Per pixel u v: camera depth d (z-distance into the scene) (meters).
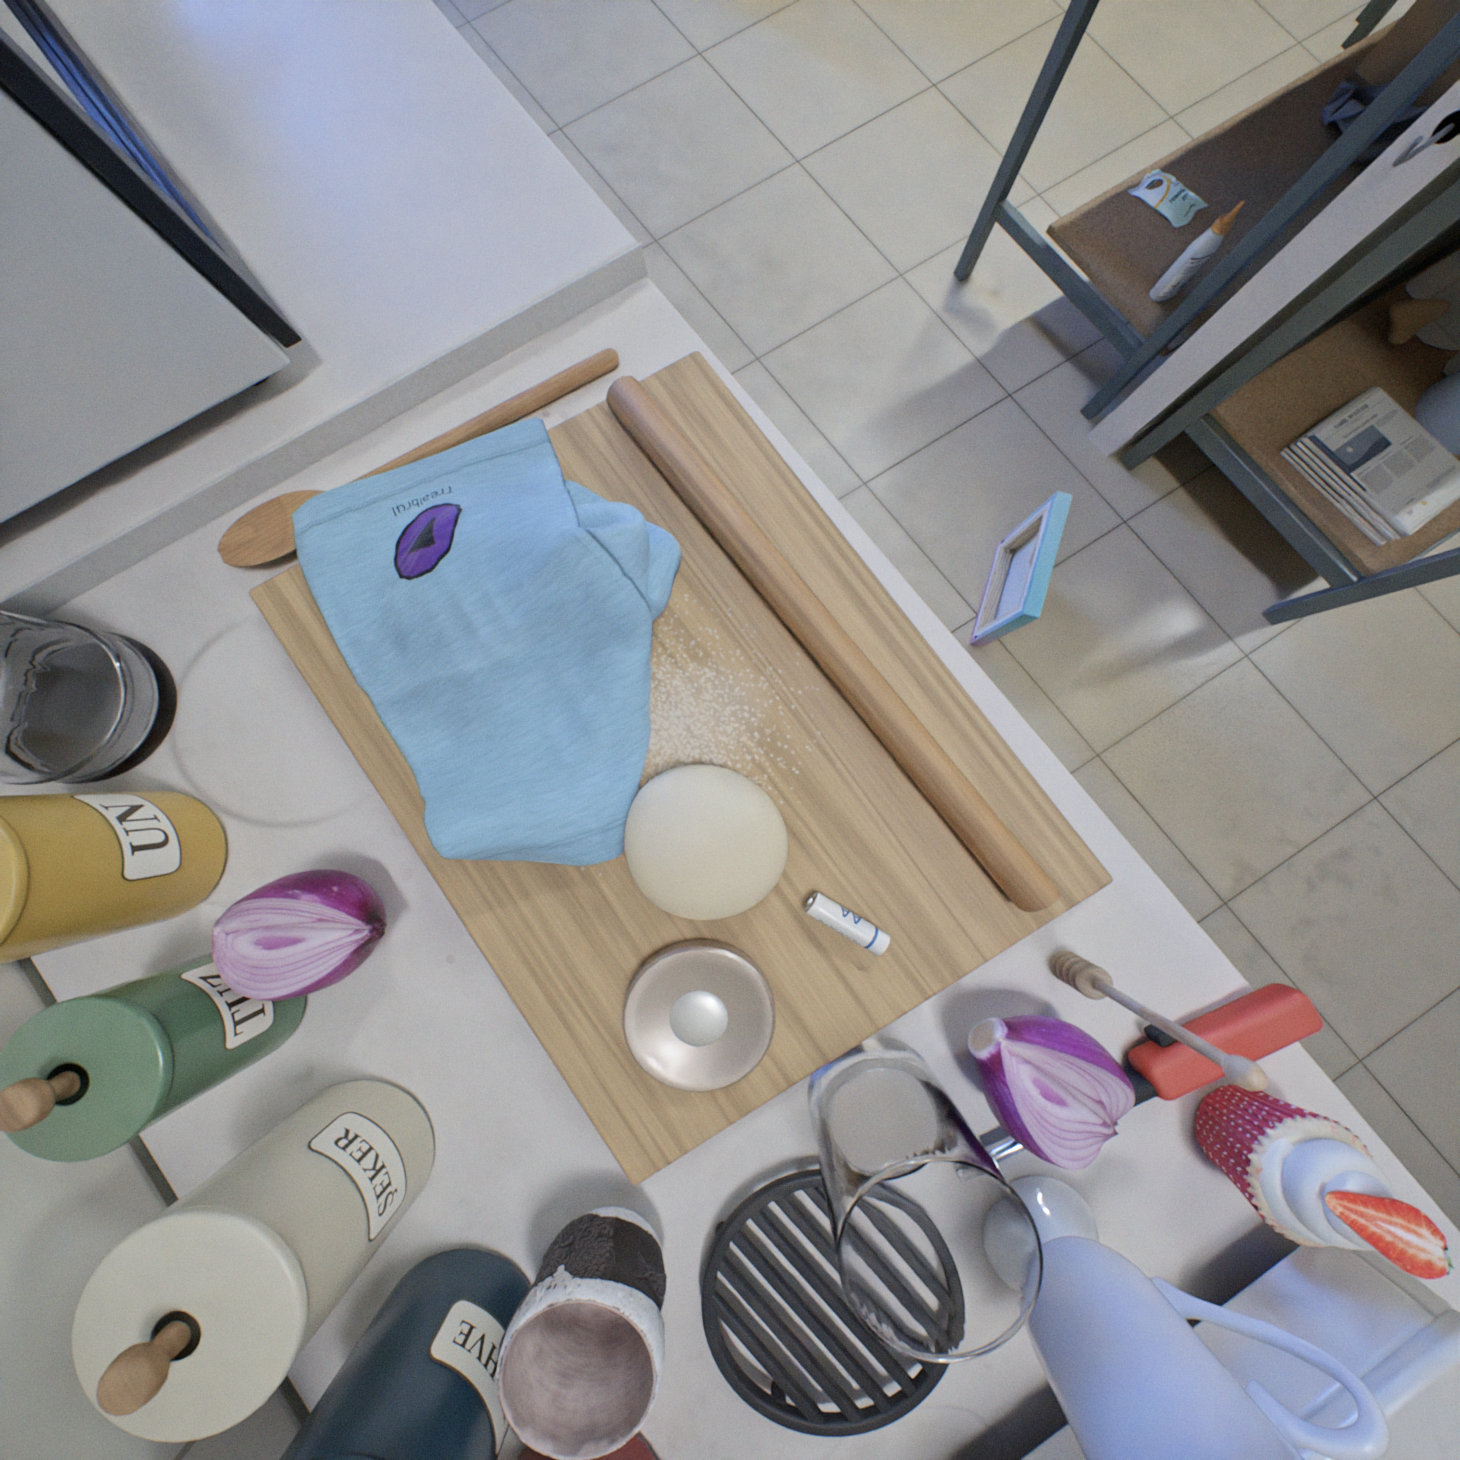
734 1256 0.275
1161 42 1.370
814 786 0.286
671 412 0.310
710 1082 0.257
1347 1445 0.170
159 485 0.300
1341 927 1.126
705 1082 0.257
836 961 0.276
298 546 0.297
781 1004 0.274
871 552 0.318
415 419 0.327
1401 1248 0.211
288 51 0.332
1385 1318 0.226
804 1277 0.262
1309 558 1.059
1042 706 1.177
